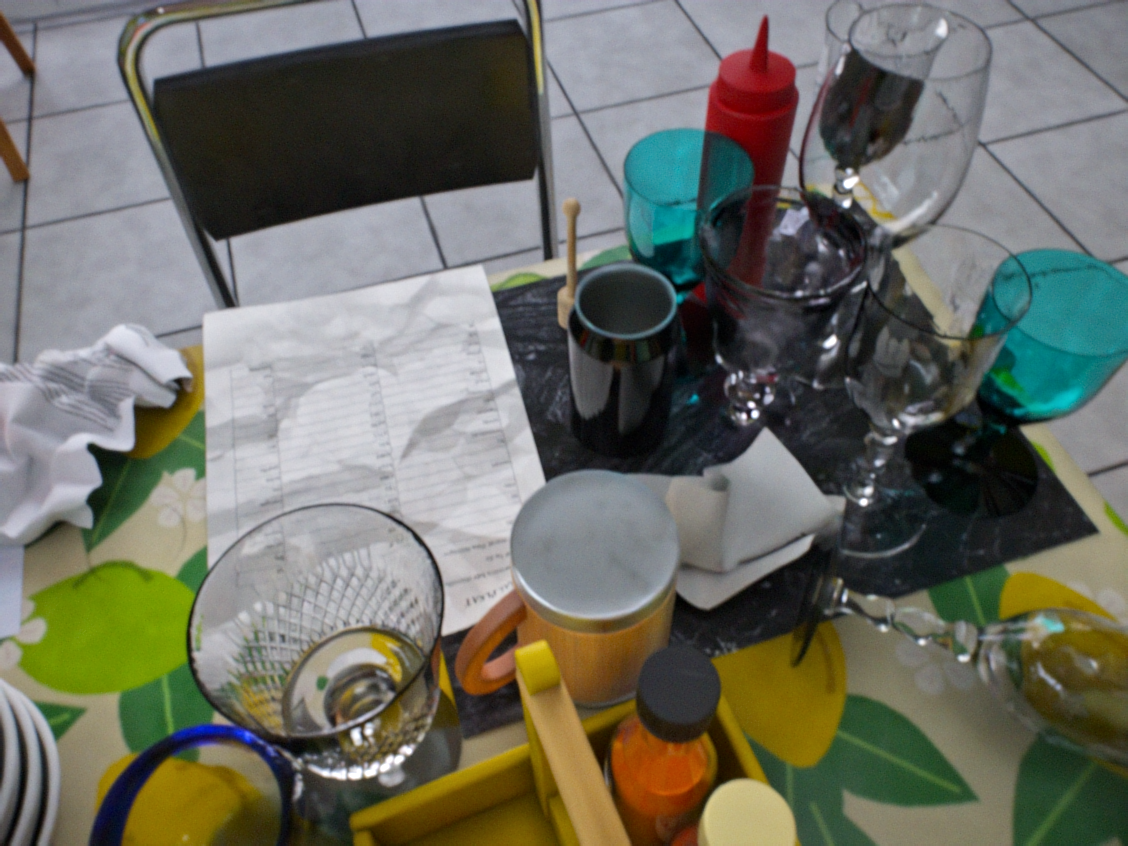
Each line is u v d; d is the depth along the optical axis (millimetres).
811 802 457
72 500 541
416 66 845
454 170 929
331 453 592
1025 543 542
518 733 481
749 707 487
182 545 553
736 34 2254
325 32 2295
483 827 447
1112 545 542
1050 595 523
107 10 2379
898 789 461
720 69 538
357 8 2362
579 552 420
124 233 1850
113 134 2053
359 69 834
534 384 623
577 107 2082
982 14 2289
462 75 860
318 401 618
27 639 518
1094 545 542
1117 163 1926
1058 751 470
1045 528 548
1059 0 2322
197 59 2231
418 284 688
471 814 445
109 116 2095
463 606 523
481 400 614
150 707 493
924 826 450
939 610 519
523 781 436
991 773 464
